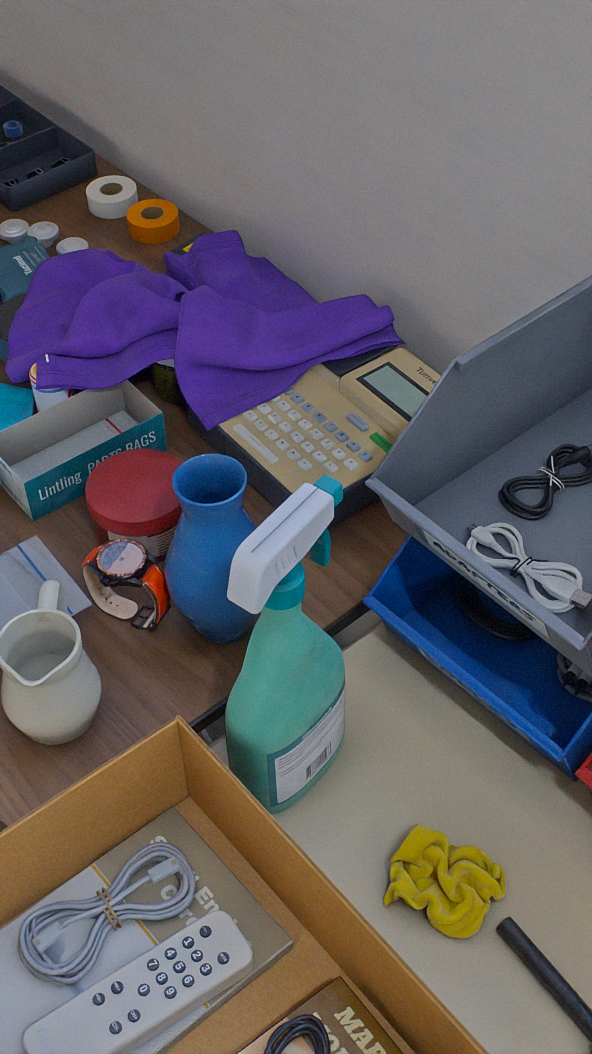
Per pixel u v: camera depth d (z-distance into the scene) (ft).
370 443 3.865
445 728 3.316
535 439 3.417
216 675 3.450
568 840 3.087
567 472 3.328
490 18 3.364
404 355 4.051
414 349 4.372
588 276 3.562
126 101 5.020
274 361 3.976
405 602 3.518
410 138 3.844
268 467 3.804
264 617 2.782
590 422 3.457
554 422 3.461
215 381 4.042
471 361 3.022
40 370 4.026
